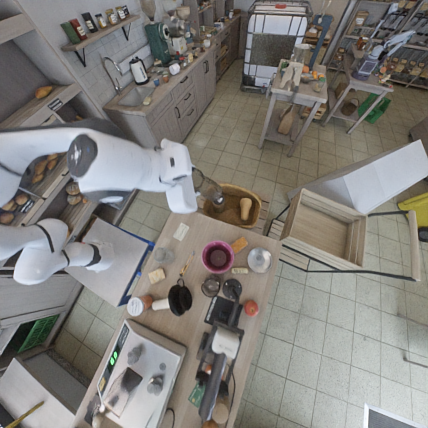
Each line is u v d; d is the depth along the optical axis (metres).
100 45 1.172
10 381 0.847
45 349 1.191
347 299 1.325
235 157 2.138
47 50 0.725
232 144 2.250
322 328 1.245
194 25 2.002
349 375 1.076
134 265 0.759
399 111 2.493
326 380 1.078
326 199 0.957
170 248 0.749
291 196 1.651
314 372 1.111
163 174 0.284
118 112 1.390
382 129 2.289
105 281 0.730
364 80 1.644
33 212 0.897
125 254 0.786
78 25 0.897
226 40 2.904
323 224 1.056
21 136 0.207
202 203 1.197
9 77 0.768
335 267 0.943
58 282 1.195
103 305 1.436
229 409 0.441
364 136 2.230
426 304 1.230
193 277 0.687
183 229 0.785
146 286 0.678
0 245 0.330
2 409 0.774
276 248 0.718
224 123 2.475
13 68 0.769
